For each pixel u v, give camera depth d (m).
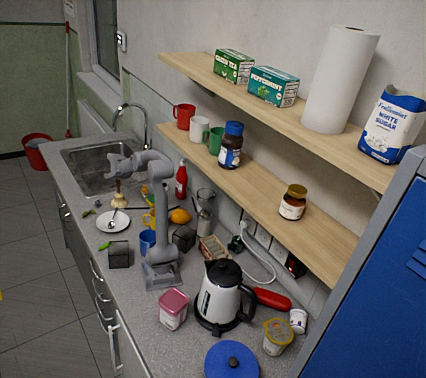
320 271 0.841
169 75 1.672
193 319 1.154
